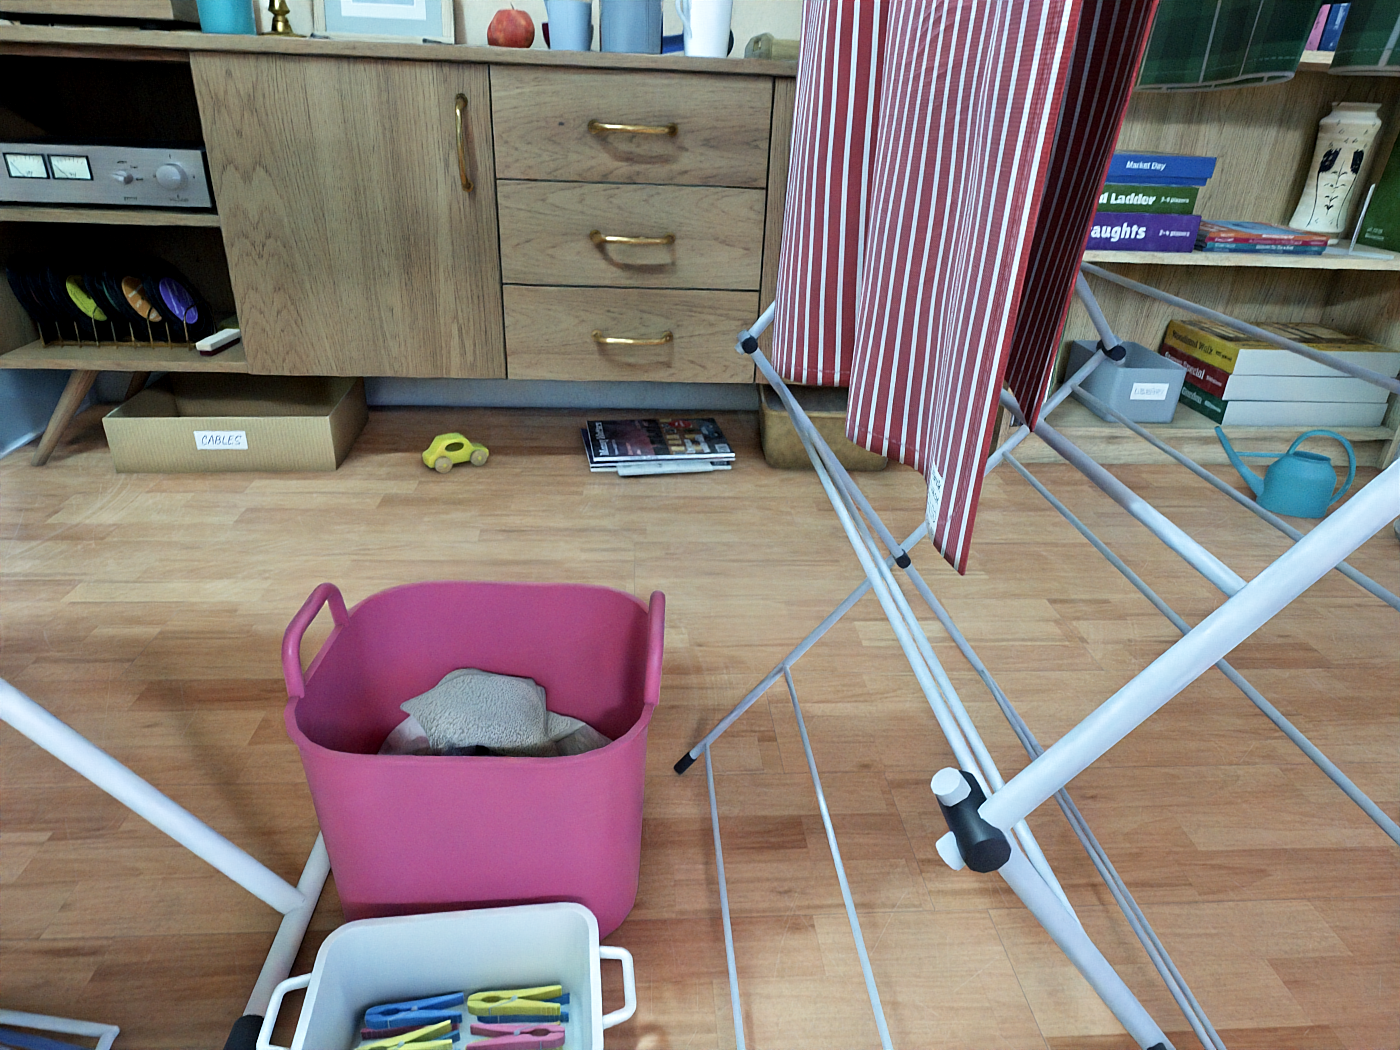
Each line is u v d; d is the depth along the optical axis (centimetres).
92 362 158.7
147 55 138.7
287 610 127.1
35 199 150.5
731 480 176.3
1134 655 125.1
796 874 87.5
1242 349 184.9
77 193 150.4
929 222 36.4
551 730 86.7
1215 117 191.7
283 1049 60.3
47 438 167.6
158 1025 71.1
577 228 152.6
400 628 90.4
